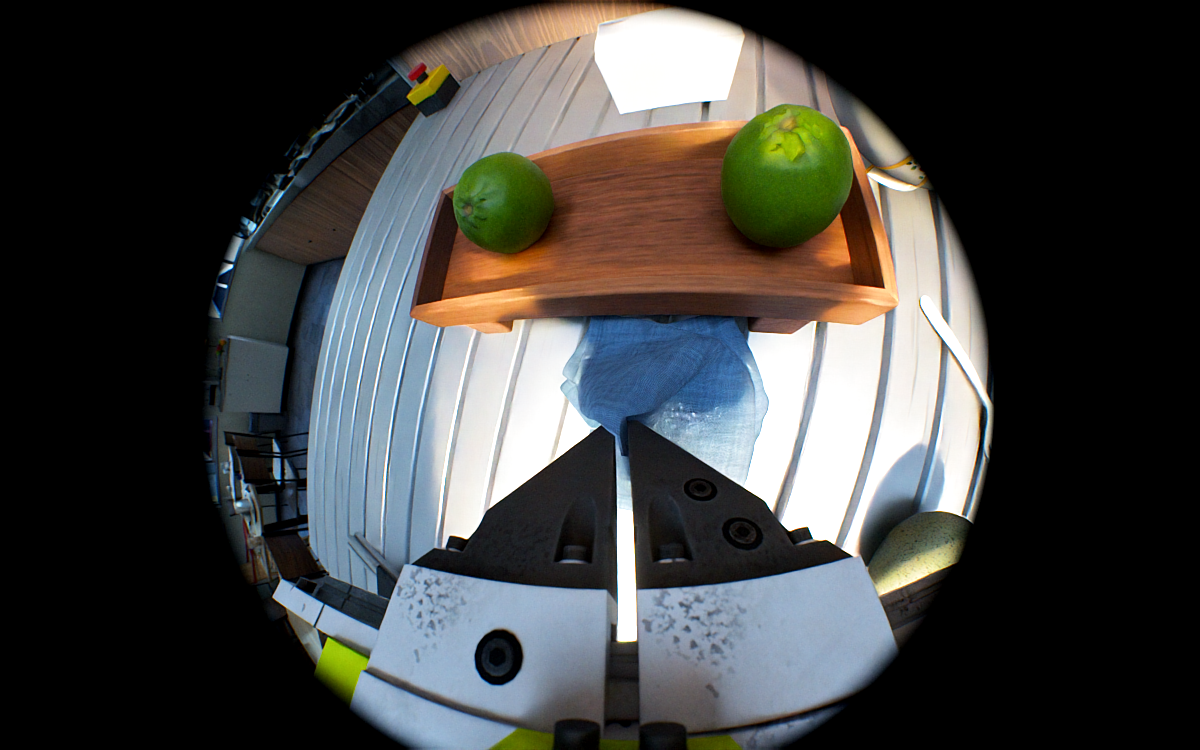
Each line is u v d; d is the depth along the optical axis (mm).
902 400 117
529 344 201
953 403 102
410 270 264
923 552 76
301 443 2249
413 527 237
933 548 72
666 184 138
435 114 310
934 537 75
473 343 223
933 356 109
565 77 220
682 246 134
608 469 69
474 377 217
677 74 143
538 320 200
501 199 110
